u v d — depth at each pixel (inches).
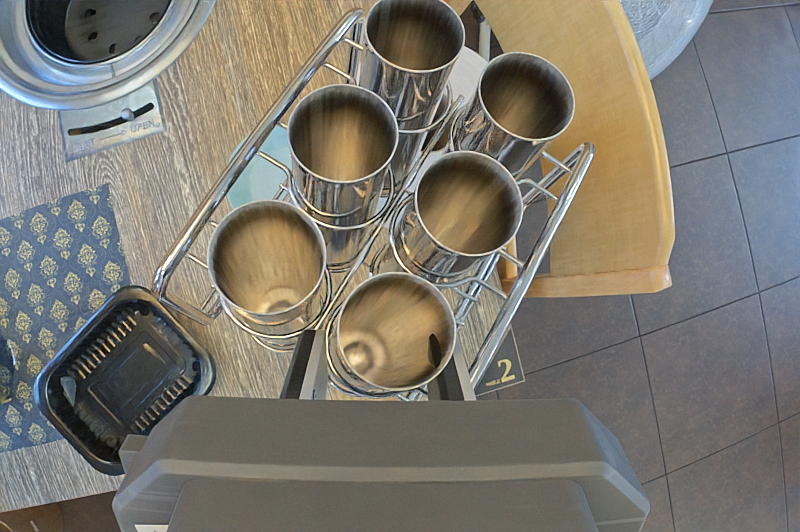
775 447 57.49
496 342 7.97
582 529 3.83
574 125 24.21
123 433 23.07
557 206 8.58
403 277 6.75
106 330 22.77
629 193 21.93
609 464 4.39
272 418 4.75
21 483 22.57
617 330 55.15
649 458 55.67
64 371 22.31
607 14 20.47
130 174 23.15
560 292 25.84
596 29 21.26
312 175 6.75
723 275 56.47
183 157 23.40
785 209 57.39
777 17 57.44
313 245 7.30
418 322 8.13
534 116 8.65
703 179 56.17
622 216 22.42
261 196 23.60
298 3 23.87
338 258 10.39
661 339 55.69
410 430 4.69
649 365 55.56
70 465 22.86
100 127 34.54
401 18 8.04
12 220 22.52
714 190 56.32
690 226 56.00
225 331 23.63
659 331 55.66
